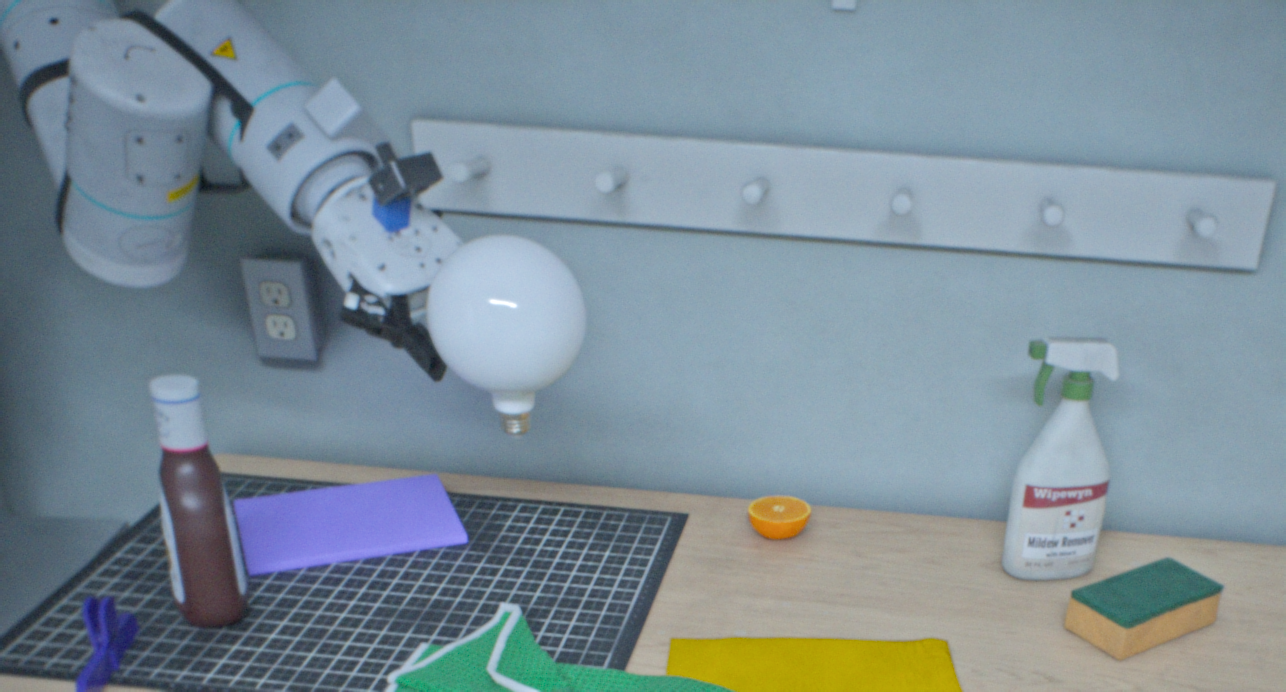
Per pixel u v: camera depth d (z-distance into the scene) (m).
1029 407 1.518
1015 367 1.493
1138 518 1.581
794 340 1.503
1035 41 1.307
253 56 1.077
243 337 1.571
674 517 1.547
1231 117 1.327
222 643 1.280
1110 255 1.395
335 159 1.084
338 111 1.066
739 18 1.323
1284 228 1.380
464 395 1.583
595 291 1.495
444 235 1.113
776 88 1.356
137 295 1.556
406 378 1.579
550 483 1.614
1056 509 1.411
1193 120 1.332
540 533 1.499
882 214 1.396
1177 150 1.349
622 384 1.554
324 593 1.367
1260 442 1.513
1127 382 1.490
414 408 1.600
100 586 1.358
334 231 1.067
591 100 1.381
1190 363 1.470
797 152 1.370
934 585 1.445
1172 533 1.587
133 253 1.130
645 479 1.621
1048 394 1.507
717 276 1.471
